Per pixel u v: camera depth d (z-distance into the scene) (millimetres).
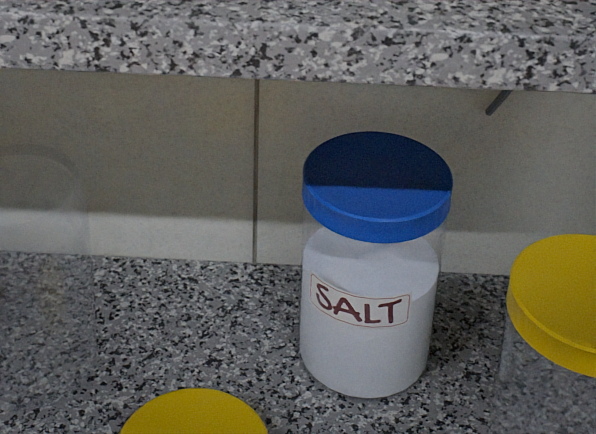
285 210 795
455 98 741
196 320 760
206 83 744
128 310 767
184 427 652
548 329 543
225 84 744
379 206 633
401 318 662
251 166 777
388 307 654
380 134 703
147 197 795
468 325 762
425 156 681
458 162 766
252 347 737
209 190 789
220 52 431
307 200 656
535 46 423
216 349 735
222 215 800
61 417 678
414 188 650
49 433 667
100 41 431
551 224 789
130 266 810
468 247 803
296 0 444
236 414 662
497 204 783
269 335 748
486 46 424
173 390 701
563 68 427
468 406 694
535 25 428
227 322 759
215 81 743
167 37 429
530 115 745
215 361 725
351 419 682
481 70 429
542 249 601
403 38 424
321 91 743
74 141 773
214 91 747
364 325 661
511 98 739
